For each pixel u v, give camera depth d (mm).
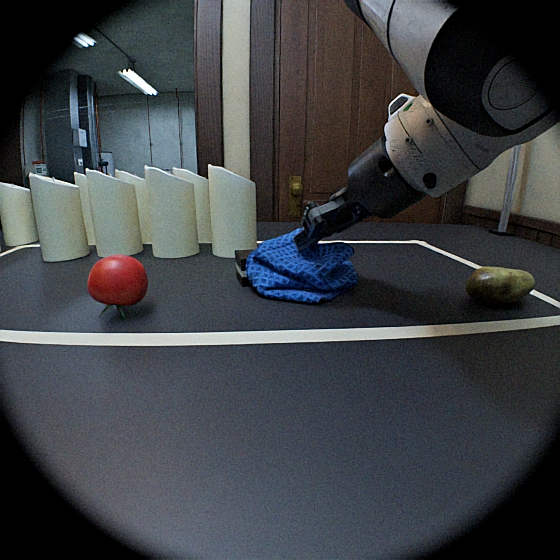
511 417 165
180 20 2524
